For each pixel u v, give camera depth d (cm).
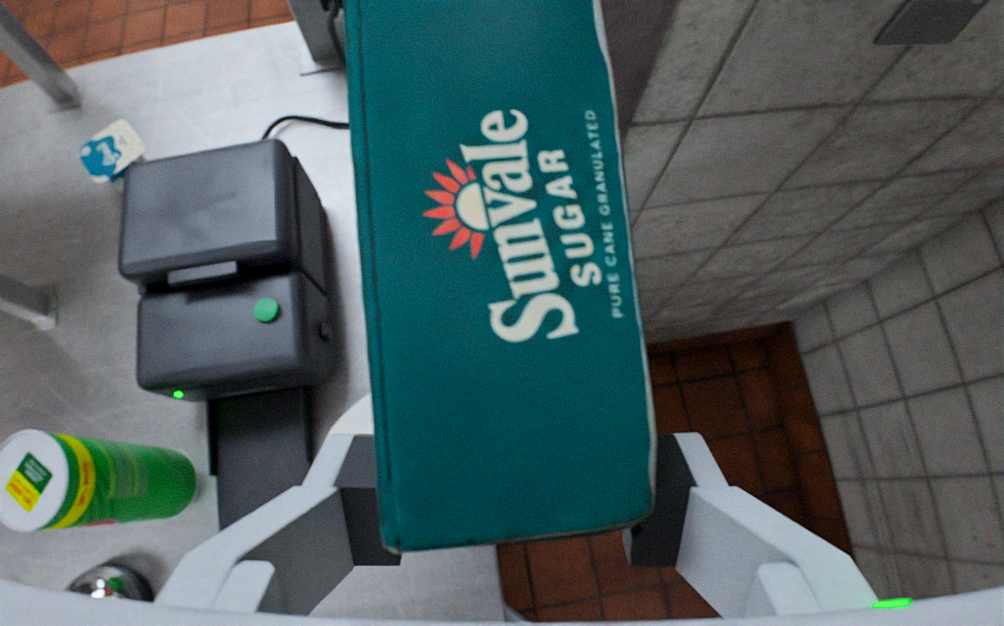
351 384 52.1
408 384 7.2
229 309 44.2
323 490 8.5
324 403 51.5
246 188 44.1
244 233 42.9
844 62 37.1
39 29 177.9
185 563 6.9
